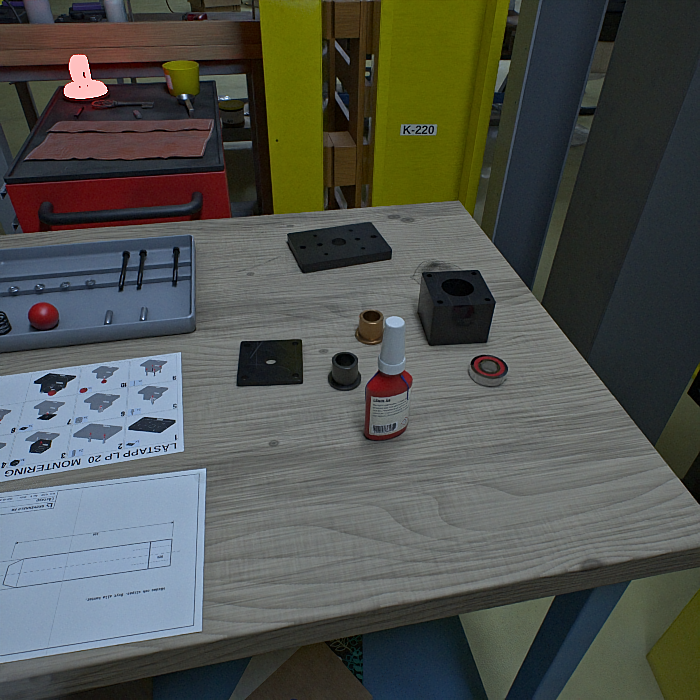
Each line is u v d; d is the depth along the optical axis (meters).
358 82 1.862
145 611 0.426
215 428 0.567
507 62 5.141
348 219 0.909
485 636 1.286
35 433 0.557
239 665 1.061
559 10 1.146
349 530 0.482
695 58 0.754
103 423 0.569
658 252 0.927
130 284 0.749
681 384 1.112
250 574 0.451
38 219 1.181
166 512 0.492
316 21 1.325
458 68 1.798
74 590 0.438
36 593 0.436
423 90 1.835
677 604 1.351
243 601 0.434
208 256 0.816
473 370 0.622
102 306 0.713
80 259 0.796
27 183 1.135
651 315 1.007
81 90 1.486
